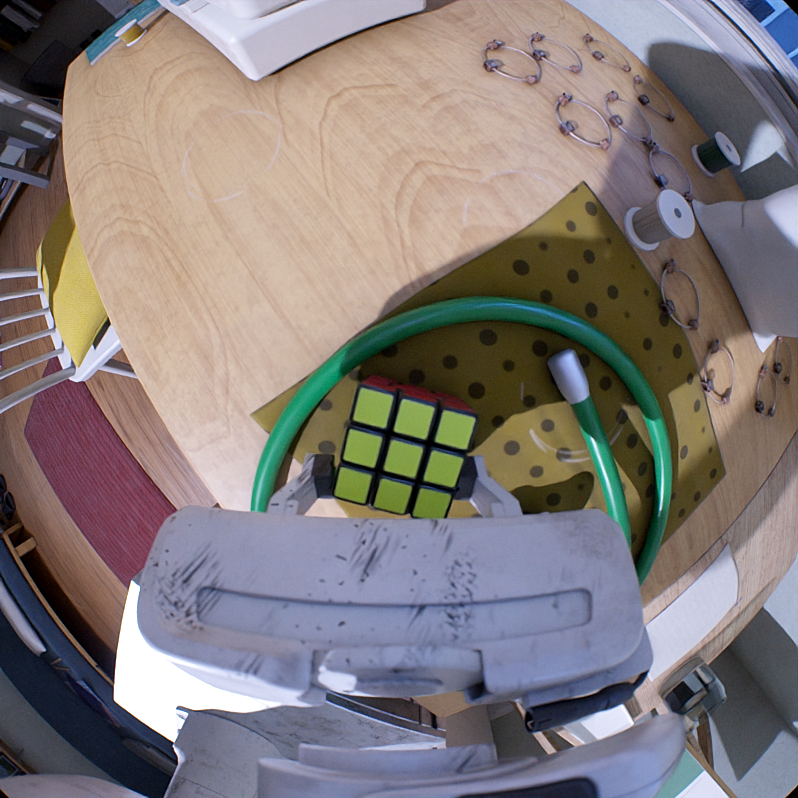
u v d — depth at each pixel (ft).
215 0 0.299
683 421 0.725
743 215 0.485
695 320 0.671
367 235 0.687
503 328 0.706
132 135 0.638
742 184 0.625
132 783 1.768
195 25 0.463
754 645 1.351
